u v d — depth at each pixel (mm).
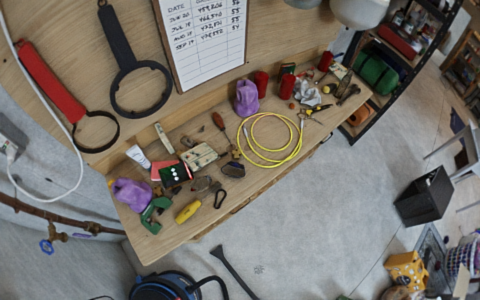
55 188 400
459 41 1751
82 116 293
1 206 215
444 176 920
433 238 1077
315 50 776
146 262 418
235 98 641
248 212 1229
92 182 523
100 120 363
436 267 914
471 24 1124
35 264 295
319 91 720
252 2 375
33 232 375
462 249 763
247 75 639
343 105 693
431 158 1483
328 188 1319
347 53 1041
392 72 964
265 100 680
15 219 286
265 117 644
